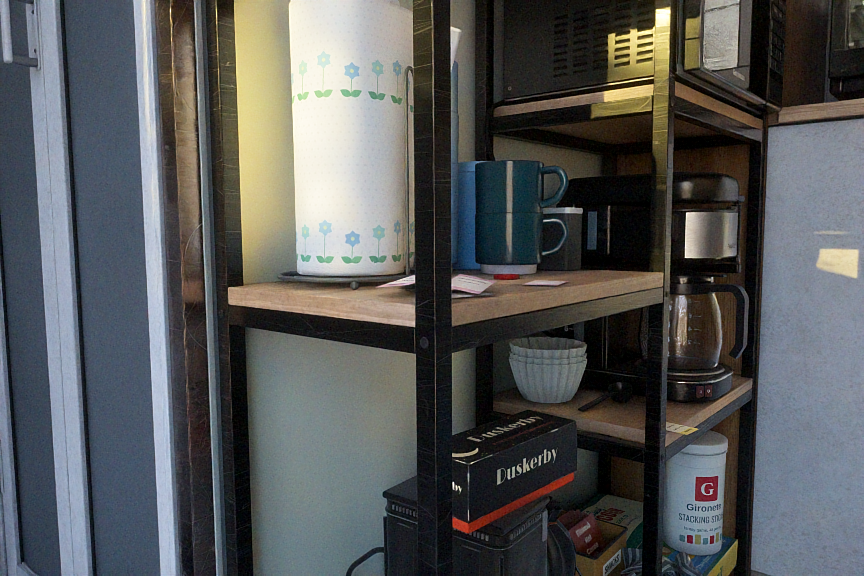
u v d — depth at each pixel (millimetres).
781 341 1177
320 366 811
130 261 782
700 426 985
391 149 662
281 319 620
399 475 934
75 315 883
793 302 1160
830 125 1104
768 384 1197
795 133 1138
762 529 1222
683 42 838
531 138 1101
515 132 1064
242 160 711
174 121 650
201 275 680
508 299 572
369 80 638
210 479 701
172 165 659
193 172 667
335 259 649
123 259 794
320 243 653
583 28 914
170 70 647
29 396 1041
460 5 980
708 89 932
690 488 1149
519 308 586
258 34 718
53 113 868
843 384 1120
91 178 834
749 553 1246
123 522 850
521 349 1034
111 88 780
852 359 1109
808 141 1126
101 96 799
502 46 1067
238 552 704
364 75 635
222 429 702
